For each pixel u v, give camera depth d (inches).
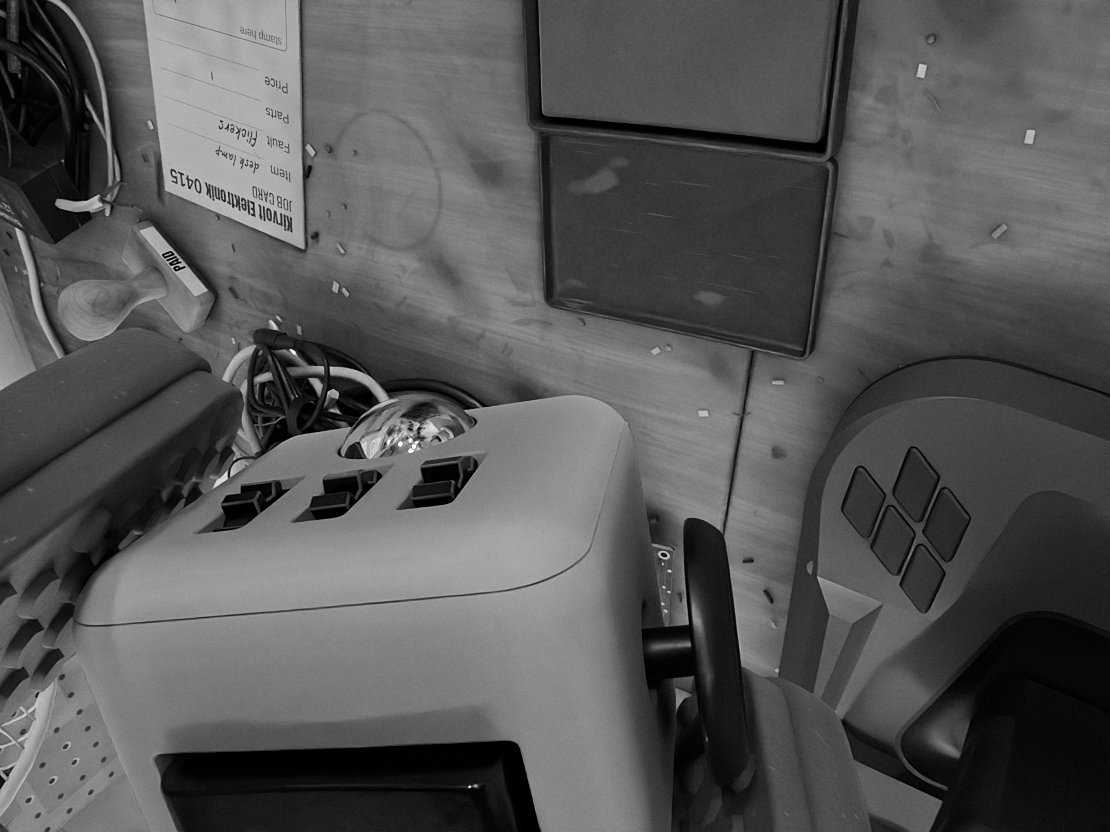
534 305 13.93
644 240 12.18
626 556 2.07
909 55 9.34
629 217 12.12
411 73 12.90
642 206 11.93
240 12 13.91
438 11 12.13
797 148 10.21
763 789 2.20
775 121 9.98
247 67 14.44
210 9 14.21
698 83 10.22
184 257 18.07
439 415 2.39
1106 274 9.37
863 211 10.50
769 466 13.12
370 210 14.74
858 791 2.36
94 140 17.88
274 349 15.17
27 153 16.46
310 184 15.17
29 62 15.39
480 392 15.54
